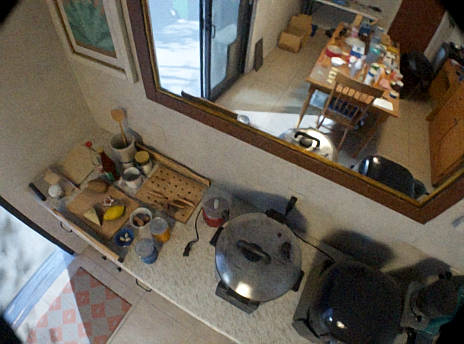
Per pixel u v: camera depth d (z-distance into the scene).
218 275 0.822
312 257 1.042
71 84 1.154
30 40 0.865
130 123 1.207
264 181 0.988
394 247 0.869
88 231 1.031
